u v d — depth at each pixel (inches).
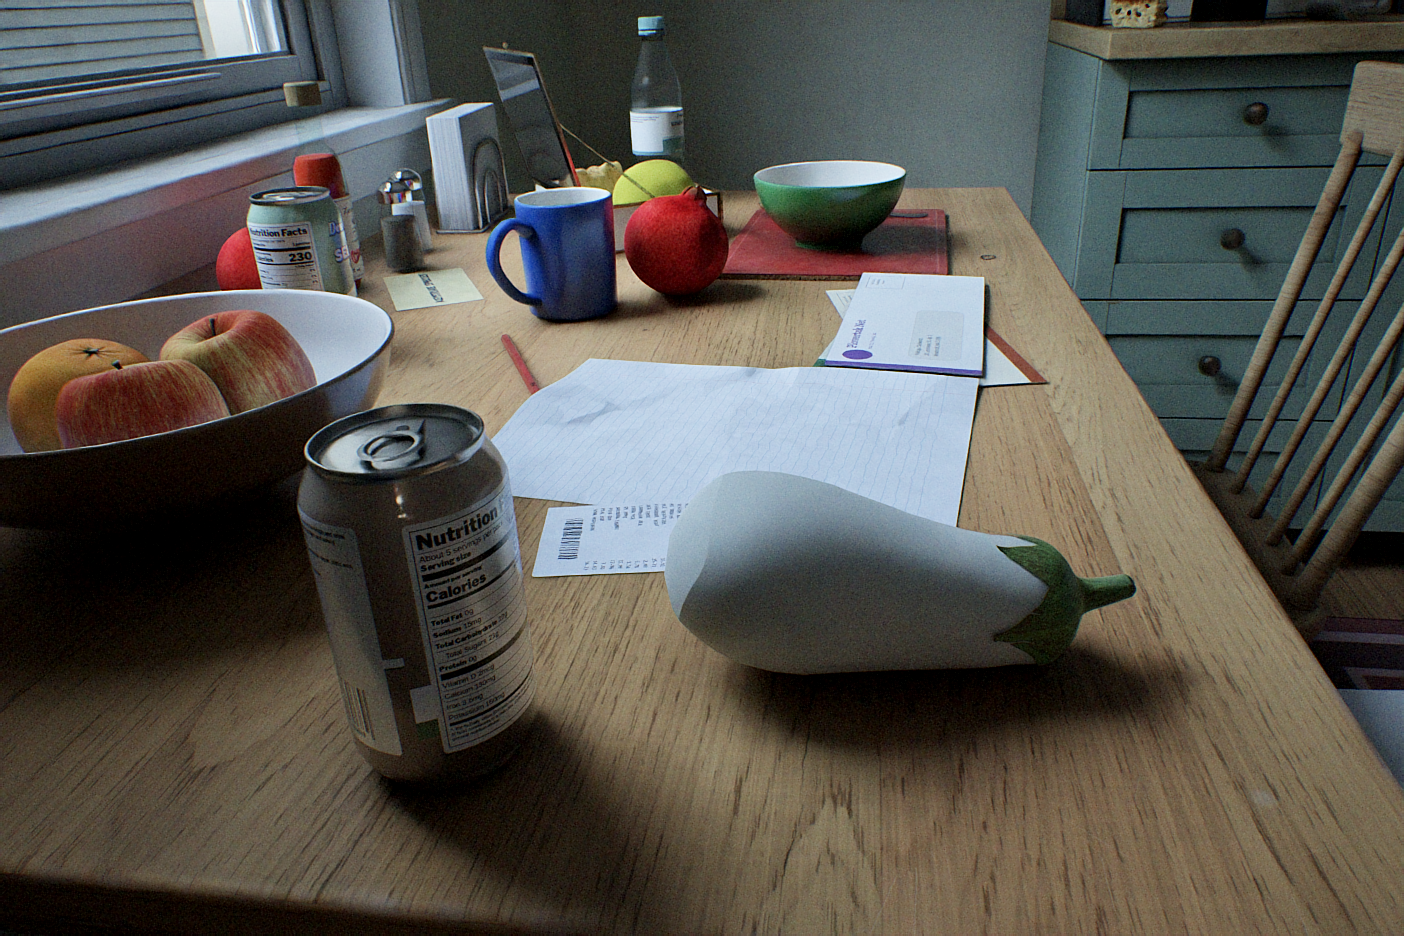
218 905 12.21
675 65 81.07
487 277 38.20
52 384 19.74
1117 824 12.53
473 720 12.95
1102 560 18.14
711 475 21.85
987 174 81.11
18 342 22.53
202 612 17.78
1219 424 66.37
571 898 11.84
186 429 16.65
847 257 37.78
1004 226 42.44
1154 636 16.02
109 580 18.91
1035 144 79.63
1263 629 16.07
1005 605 14.31
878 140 81.23
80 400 17.90
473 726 12.99
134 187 30.85
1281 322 44.03
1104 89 58.88
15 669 16.45
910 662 14.59
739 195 51.09
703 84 81.37
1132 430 23.19
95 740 14.76
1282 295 43.85
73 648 16.93
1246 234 61.38
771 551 13.79
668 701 15.04
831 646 14.10
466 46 59.71
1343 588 69.00
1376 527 67.79
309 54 49.08
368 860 12.49
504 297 35.57
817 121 81.30
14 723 15.19
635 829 12.78
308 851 12.66
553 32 76.18
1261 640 15.81
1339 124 58.11
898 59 78.46
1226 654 15.53
